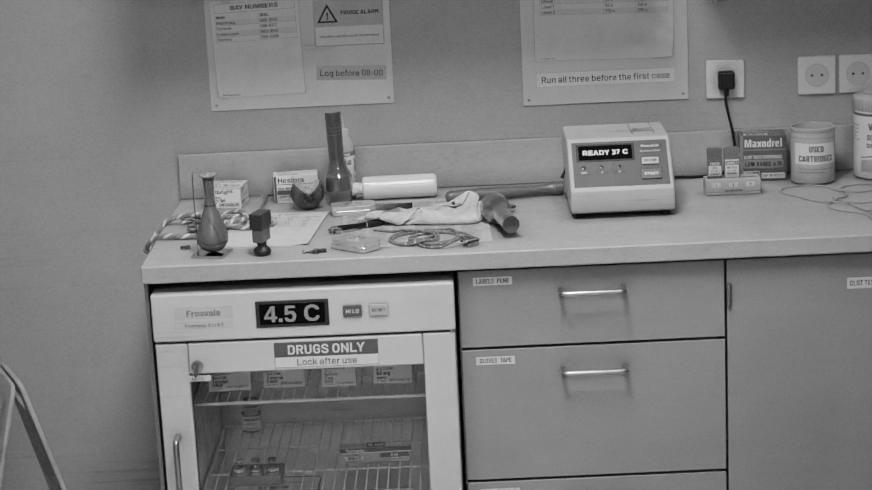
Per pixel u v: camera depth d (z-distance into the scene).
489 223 4.018
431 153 4.360
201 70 4.340
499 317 3.843
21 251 4.439
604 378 3.870
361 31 4.312
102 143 4.380
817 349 3.853
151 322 3.859
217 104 4.353
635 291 3.828
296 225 4.068
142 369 4.502
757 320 3.840
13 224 4.425
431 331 3.834
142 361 4.497
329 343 3.829
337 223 4.085
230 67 4.332
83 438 4.542
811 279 3.820
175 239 4.014
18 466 4.560
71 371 4.504
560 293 3.795
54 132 4.375
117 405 4.522
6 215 4.420
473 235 3.919
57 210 4.417
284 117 4.363
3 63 4.340
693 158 4.358
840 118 4.352
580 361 3.862
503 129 4.365
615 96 4.340
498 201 3.981
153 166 4.391
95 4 4.308
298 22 4.308
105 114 4.365
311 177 4.292
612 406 3.883
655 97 4.340
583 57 4.319
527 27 4.306
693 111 4.351
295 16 4.305
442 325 3.817
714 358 3.859
